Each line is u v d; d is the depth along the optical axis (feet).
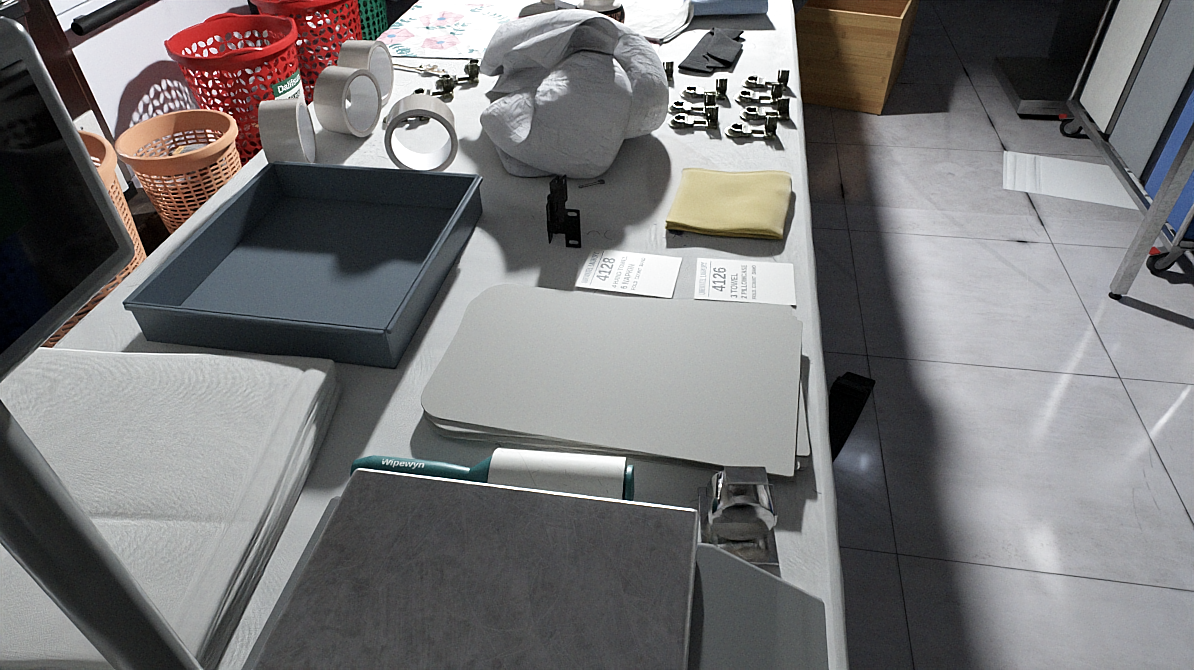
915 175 8.782
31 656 1.599
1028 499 5.336
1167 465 5.522
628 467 1.907
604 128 3.199
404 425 2.241
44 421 2.113
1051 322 6.756
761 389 2.240
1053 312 6.859
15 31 0.832
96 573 1.032
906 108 10.122
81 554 1.004
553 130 3.148
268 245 2.971
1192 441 5.683
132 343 2.565
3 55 0.817
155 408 2.145
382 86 4.010
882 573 4.935
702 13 4.730
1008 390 6.141
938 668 4.456
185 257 2.696
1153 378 6.192
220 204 3.247
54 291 0.905
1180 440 5.694
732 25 4.707
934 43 11.833
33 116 0.857
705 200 3.083
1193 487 5.369
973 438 5.772
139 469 1.975
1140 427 5.803
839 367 6.405
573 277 2.773
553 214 2.914
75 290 0.937
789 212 3.061
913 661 4.492
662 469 2.085
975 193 8.442
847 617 4.714
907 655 4.521
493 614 1.400
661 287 2.701
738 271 2.759
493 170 3.402
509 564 1.478
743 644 1.453
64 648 1.607
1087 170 8.737
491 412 2.204
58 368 2.282
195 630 1.628
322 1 9.177
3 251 0.836
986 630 4.622
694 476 2.065
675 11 4.860
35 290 0.880
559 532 1.530
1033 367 6.332
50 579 0.993
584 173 3.209
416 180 3.077
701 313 2.516
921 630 4.635
